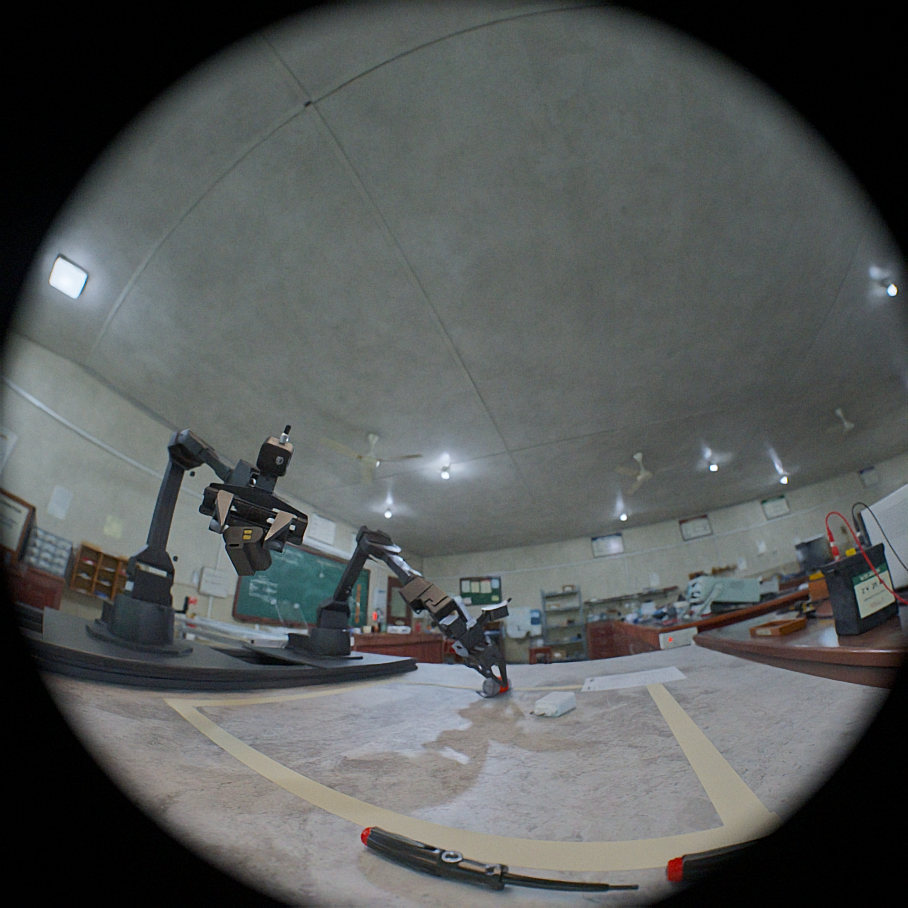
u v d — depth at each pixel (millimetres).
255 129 886
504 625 7127
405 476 4316
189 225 1230
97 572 1737
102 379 2097
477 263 1771
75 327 1454
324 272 1736
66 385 1694
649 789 145
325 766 208
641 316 2082
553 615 6850
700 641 836
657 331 2194
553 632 6657
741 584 1405
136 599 361
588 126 1017
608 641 5545
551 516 6014
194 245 1354
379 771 214
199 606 2866
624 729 281
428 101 935
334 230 1499
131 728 143
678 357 2423
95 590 1727
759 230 1302
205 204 1156
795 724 144
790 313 1808
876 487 4531
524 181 1314
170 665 292
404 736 317
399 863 92
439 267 1788
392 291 1921
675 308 1982
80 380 1852
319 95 826
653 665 616
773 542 5512
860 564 275
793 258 1387
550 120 1013
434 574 8402
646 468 4341
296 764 199
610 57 680
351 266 1726
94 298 1338
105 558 1936
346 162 1160
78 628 255
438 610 567
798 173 870
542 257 1728
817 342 2004
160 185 922
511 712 422
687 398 2918
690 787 130
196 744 173
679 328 2144
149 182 869
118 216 934
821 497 5307
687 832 85
